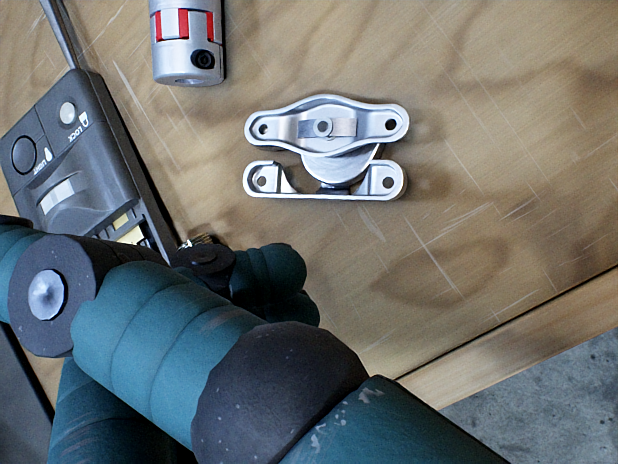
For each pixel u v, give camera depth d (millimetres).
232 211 247
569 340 193
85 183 252
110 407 76
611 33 177
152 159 263
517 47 190
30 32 288
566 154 187
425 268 212
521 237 196
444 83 201
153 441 75
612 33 177
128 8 259
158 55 219
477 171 200
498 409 1067
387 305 220
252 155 239
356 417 52
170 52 216
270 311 130
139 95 262
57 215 253
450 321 210
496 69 193
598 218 185
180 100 252
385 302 220
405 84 207
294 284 119
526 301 197
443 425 55
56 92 263
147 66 258
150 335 64
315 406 54
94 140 252
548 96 187
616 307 185
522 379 1041
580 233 188
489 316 204
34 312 72
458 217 204
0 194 312
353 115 209
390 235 216
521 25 188
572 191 187
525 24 188
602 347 977
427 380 216
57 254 72
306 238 232
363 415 53
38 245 74
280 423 53
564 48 184
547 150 189
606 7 177
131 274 70
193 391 60
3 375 319
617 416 979
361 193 206
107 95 266
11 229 85
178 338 63
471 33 195
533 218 193
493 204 199
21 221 90
